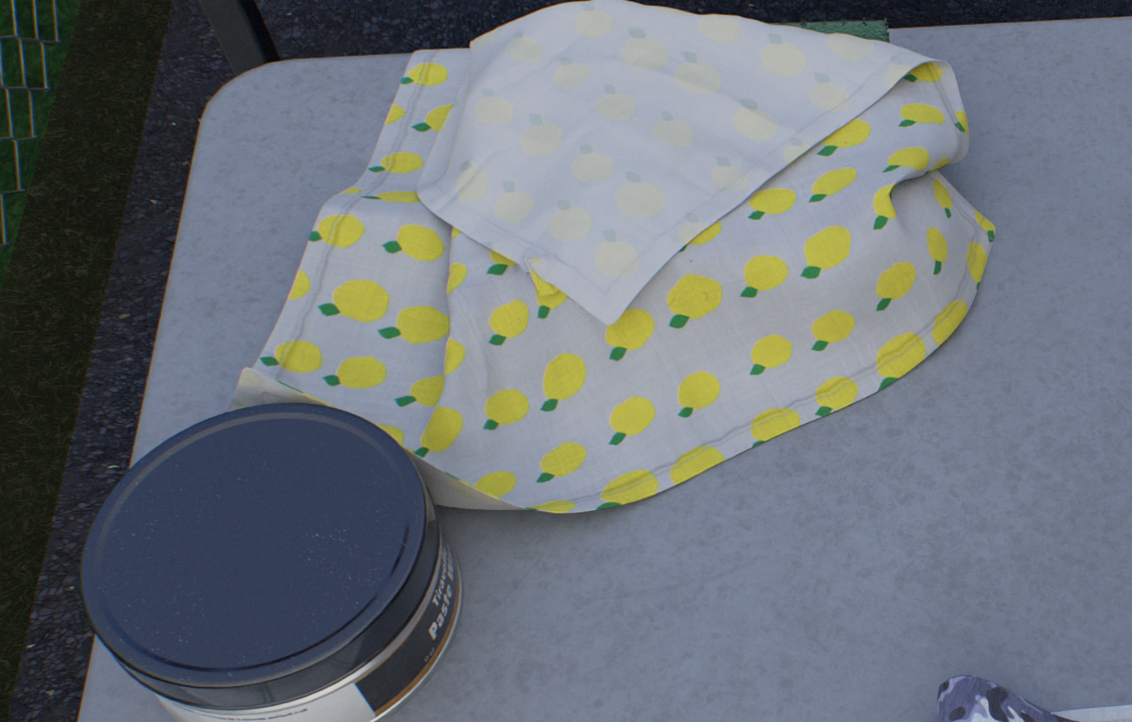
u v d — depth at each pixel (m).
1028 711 0.600
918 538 0.657
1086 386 0.703
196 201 0.736
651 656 0.623
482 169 0.706
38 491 1.494
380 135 0.762
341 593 0.567
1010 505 0.668
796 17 1.885
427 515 0.586
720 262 0.674
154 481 0.588
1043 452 0.683
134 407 1.546
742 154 0.704
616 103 0.712
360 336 0.695
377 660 0.576
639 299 0.673
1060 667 0.629
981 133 0.783
